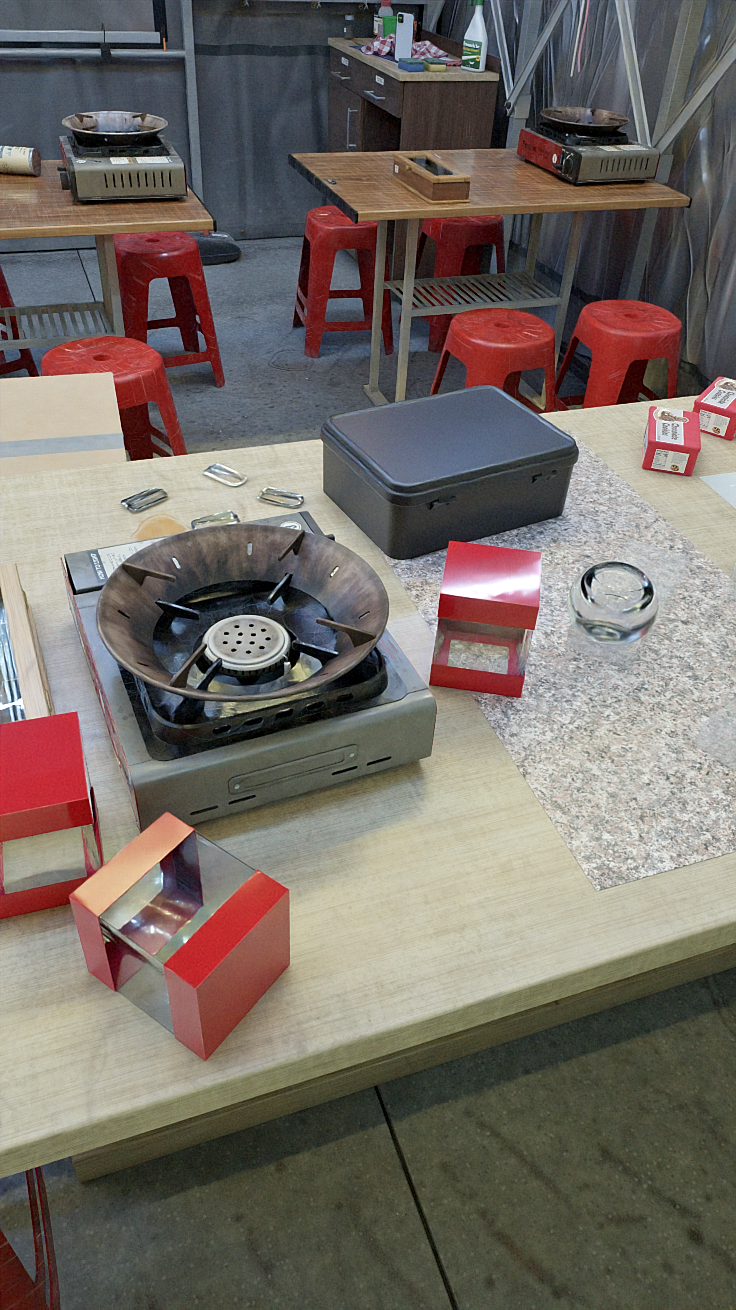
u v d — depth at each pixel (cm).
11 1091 66.4
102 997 72.2
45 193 243.3
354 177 272.6
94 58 392.3
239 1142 136.3
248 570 97.4
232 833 85.1
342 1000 73.1
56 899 77.6
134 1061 68.5
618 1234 129.6
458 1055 146.7
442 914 79.6
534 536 126.2
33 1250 124.4
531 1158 136.7
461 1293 123.2
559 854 85.2
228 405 320.5
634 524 130.0
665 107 282.2
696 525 130.8
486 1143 138.0
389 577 117.2
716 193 318.4
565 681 103.6
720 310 419.6
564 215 406.8
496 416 129.8
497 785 91.3
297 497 129.1
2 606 102.0
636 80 291.7
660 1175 135.8
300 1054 69.6
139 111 409.4
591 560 122.5
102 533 121.4
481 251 374.9
